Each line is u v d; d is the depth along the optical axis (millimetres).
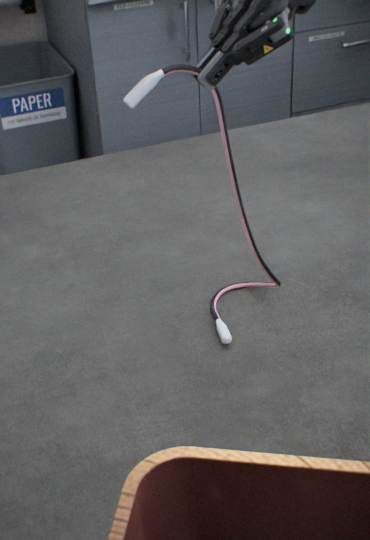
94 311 1074
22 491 804
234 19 783
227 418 885
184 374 953
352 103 2470
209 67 778
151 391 929
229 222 1274
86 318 1061
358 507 422
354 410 887
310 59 2321
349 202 1316
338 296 1082
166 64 2141
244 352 985
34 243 1241
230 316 1052
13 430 881
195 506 442
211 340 1009
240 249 1200
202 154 1508
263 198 1341
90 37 2015
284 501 428
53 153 2358
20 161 2328
